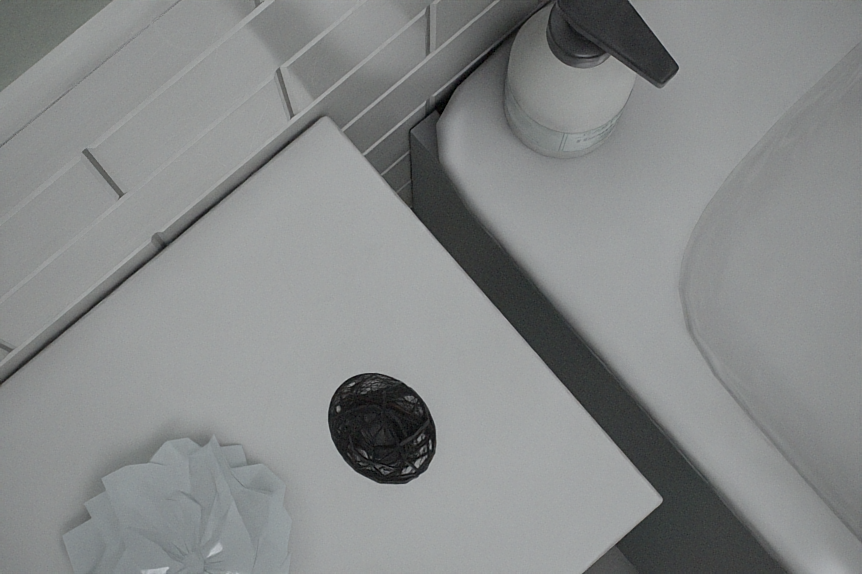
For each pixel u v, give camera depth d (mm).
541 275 881
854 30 902
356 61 740
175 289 747
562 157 884
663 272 882
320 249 750
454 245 1084
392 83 818
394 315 746
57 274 681
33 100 496
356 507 734
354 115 816
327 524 732
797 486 866
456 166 889
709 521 1014
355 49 723
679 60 899
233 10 577
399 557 730
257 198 754
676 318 879
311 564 730
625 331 877
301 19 637
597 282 881
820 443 986
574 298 879
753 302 1009
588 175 889
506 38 917
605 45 729
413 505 734
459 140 891
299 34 651
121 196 663
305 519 733
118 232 694
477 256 1036
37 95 496
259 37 620
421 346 744
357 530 732
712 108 895
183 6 541
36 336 733
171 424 738
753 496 864
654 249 883
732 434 869
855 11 903
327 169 756
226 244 751
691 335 900
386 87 816
